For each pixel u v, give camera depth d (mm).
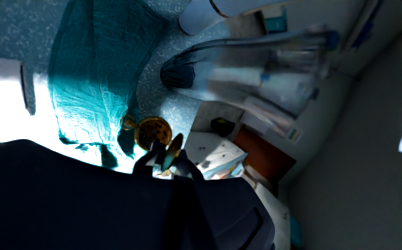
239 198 59
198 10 61
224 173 831
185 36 121
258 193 943
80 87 65
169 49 123
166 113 196
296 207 834
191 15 72
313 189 748
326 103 1000
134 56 87
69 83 51
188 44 134
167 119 206
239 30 897
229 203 50
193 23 85
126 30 59
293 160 1534
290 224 512
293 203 981
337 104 782
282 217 595
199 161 783
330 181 504
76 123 79
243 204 55
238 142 2874
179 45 127
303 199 818
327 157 799
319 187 648
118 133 115
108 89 84
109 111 99
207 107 1460
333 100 851
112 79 81
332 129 911
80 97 71
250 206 55
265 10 584
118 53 69
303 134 1489
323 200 446
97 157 117
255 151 2394
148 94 150
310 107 1333
